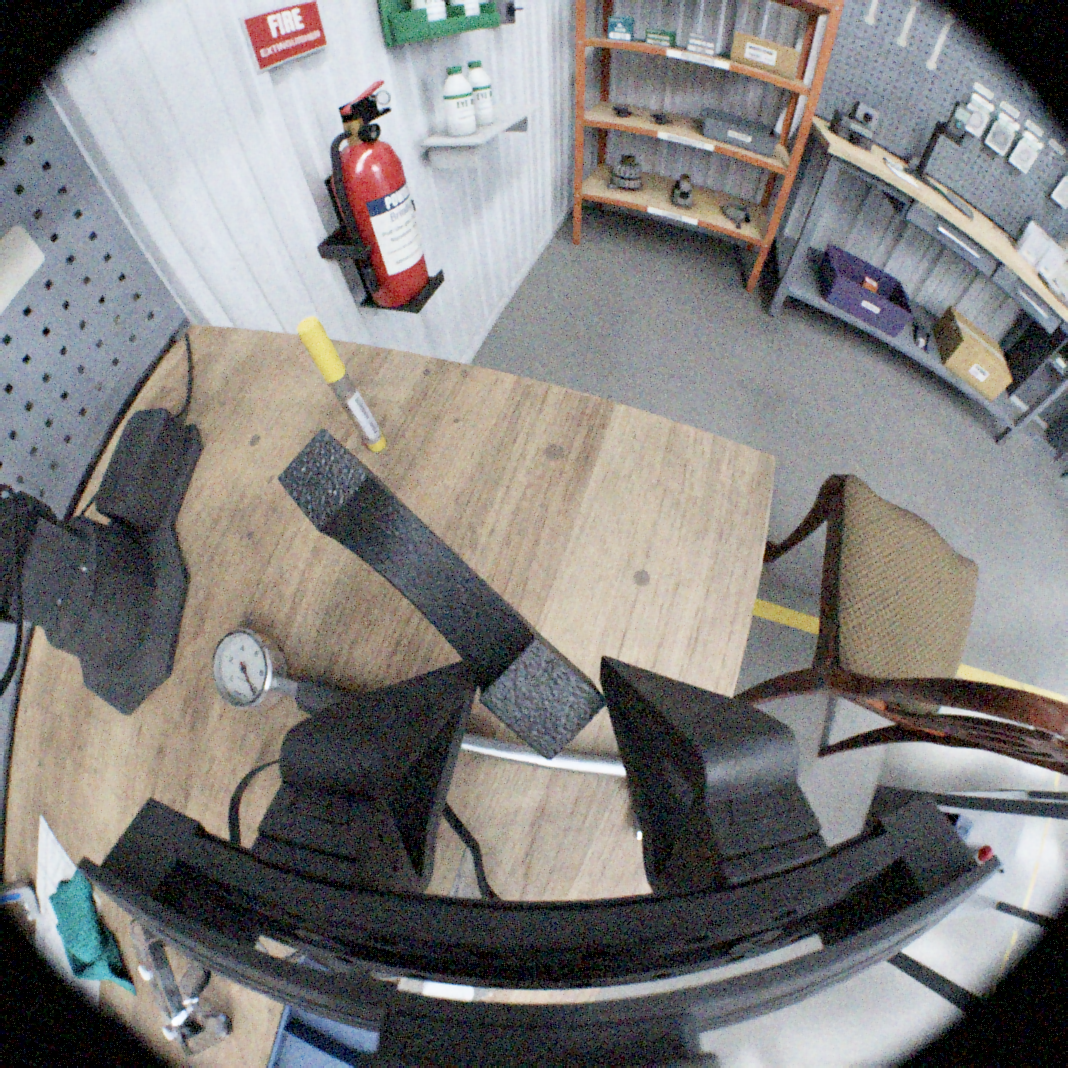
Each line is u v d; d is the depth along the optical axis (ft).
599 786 0.777
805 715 3.326
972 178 2.359
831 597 2.368
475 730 0.833
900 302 4.287
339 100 1.544
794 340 5.123
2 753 0.582
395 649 0.903
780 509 4.150
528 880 0.695
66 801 0.633
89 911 0.421
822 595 2.495
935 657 1.962
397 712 0.270
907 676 1.954
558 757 0.751
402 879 0.212
